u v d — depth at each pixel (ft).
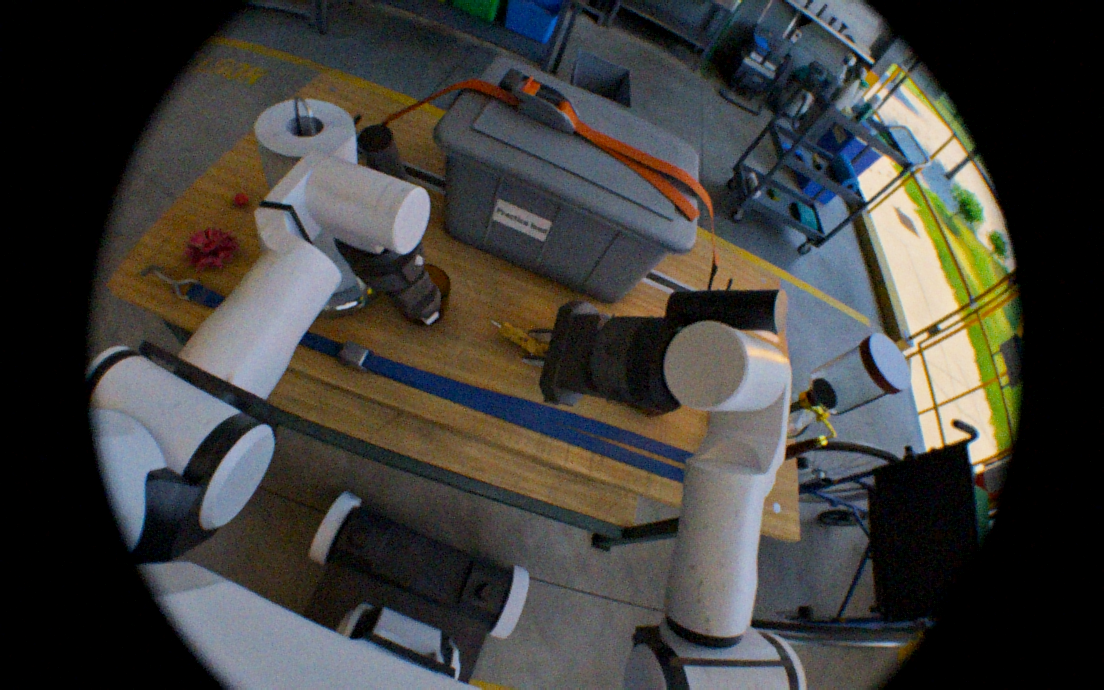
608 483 2.213
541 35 7.395
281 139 1.331
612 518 4.075
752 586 0.978
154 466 0.644
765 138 11.605
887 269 9.784
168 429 0.710
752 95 12.612
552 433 2.180
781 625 3.475
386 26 8.060
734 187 9.201
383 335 2.127
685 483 1.082
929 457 3.518
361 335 2.087
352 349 1.973
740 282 3.357
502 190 2.119
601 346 1.255
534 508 3.872
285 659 0.184
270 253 1.015
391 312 2.202
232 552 3.396
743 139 10.967
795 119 12.465
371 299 2.182
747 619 0.972
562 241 2.331
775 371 1.026
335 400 3.718
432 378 2.093
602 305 2.729
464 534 4.187
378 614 1.921
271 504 3.704
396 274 1.489
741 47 12.279
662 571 4.677
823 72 11.769
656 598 4.505
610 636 4.161
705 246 3.423
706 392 0.940
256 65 6.324
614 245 2.255
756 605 4.837
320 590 3.100
